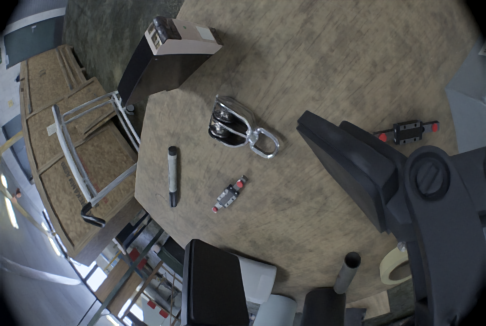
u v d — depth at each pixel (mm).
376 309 356
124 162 1571
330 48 116
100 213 1131
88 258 1007
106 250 2877
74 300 1932
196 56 141
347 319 366
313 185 191
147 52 92
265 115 175
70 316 1213
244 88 169
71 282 2580
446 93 63
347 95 130
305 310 269
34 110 780
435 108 81
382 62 98
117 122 1787
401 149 122
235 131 167
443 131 82
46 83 990
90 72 1618
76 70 1492
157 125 247
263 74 155
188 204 313
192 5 137
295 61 136
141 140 285
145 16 948
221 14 135
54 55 1169
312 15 107
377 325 2037
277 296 359
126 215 1533
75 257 750
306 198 203
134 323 1179
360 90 122
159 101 222
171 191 289
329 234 215
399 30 72
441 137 86
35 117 794
